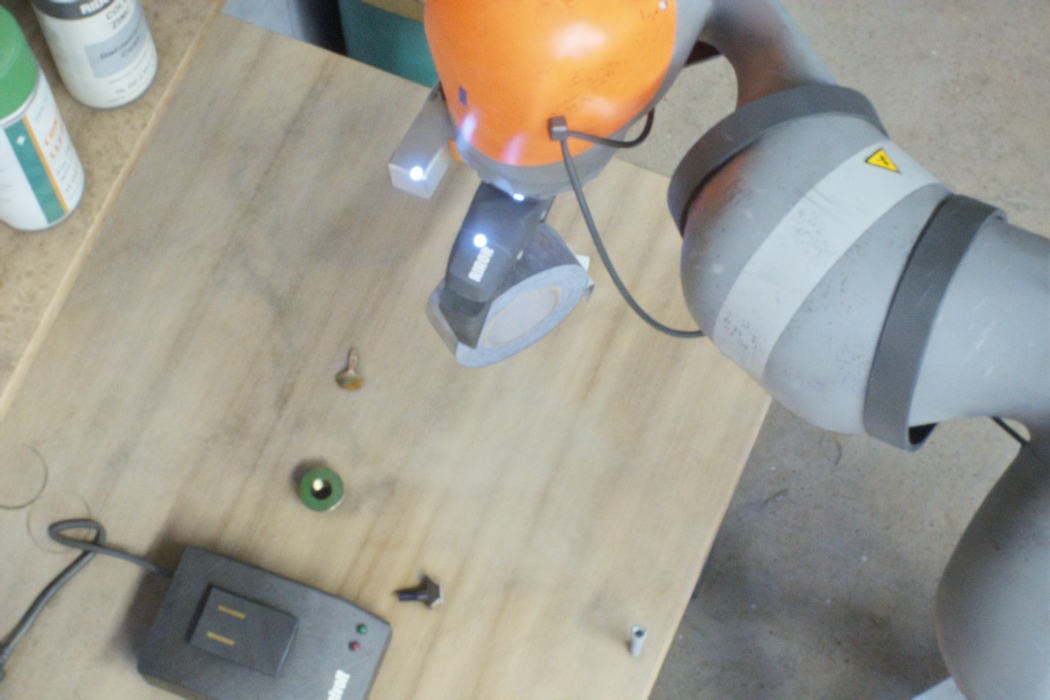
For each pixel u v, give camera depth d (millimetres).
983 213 1046
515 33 1080
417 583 1639
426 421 1686
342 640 1574
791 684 2539
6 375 1408
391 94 1791
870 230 1035
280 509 1661
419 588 1638
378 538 1652
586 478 1669
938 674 2542
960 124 2808
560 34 1077
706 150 1080
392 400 1693
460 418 1687
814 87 1076
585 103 1111
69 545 1642
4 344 1416
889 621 2566
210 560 1589
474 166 1238
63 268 1435
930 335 1020
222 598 1569
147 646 1575
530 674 1613
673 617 1628
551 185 1225
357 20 2172
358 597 1635
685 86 2829
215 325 1717
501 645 1621
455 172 1764
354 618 1581
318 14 2297
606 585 1638
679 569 1642
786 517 2615
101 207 1452
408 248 1740
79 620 1629
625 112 1141
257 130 1780
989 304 1016
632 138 2802
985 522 1025
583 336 1711
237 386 1698
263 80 1797
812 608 2573
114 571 1643
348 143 1774
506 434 1682
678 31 1133
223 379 1700
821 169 1049
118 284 1730
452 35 1108
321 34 2335
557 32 1077
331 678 1565
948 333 1021
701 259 1071
